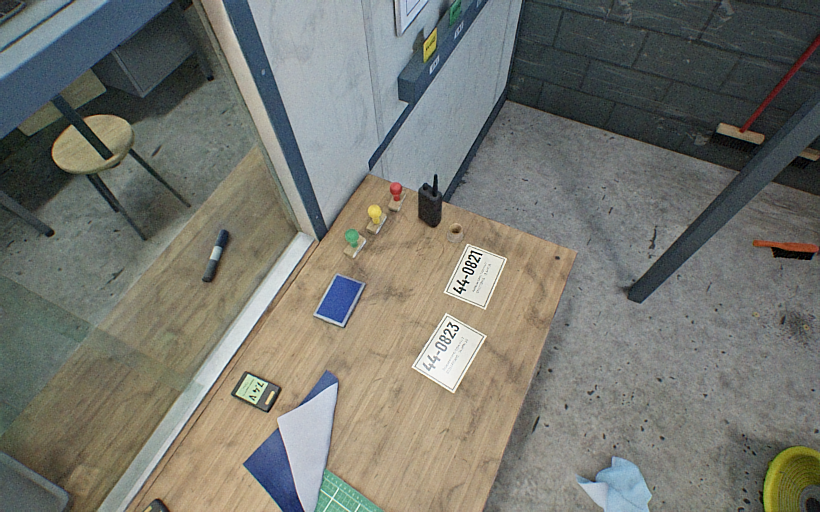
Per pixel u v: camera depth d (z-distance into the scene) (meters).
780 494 1.554
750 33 1.836
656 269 1.765
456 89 1.700
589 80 2.320
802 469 1.531
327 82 0.889
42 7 0.456
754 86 1.990
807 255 2.073
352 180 1.170
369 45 0.979
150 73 2.401
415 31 1.170
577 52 2.228
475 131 2.279
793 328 1.932
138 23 0.497
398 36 1.068
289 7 0.710
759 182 1.267
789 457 1.514
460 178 2.349
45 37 0.432
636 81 2.212
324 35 0.821
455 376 0.943
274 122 0.777
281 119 0.792
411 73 1.181
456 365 0.955
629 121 2.406
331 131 0.976
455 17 1.285
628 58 2.139
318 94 0.877
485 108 2.285
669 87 2.163
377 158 1.259
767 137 2.145
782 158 1.182
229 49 0.664
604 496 1.614
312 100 0.866
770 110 2.041
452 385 0.934
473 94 1.959
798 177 2.235
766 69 1.915
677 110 2.237
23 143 2.571
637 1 1.927
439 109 1.605
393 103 1.219
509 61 2.376
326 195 1.070
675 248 1.632
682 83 2.120
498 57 2.116
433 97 1.497
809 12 1.697
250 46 0.659
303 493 0.826
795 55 1.827
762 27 1.801
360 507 0.828
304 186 0.951
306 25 0.764
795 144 1.138
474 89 1.942
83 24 0.448
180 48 2.507
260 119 0.782
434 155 1.773
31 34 0.435
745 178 1.277
